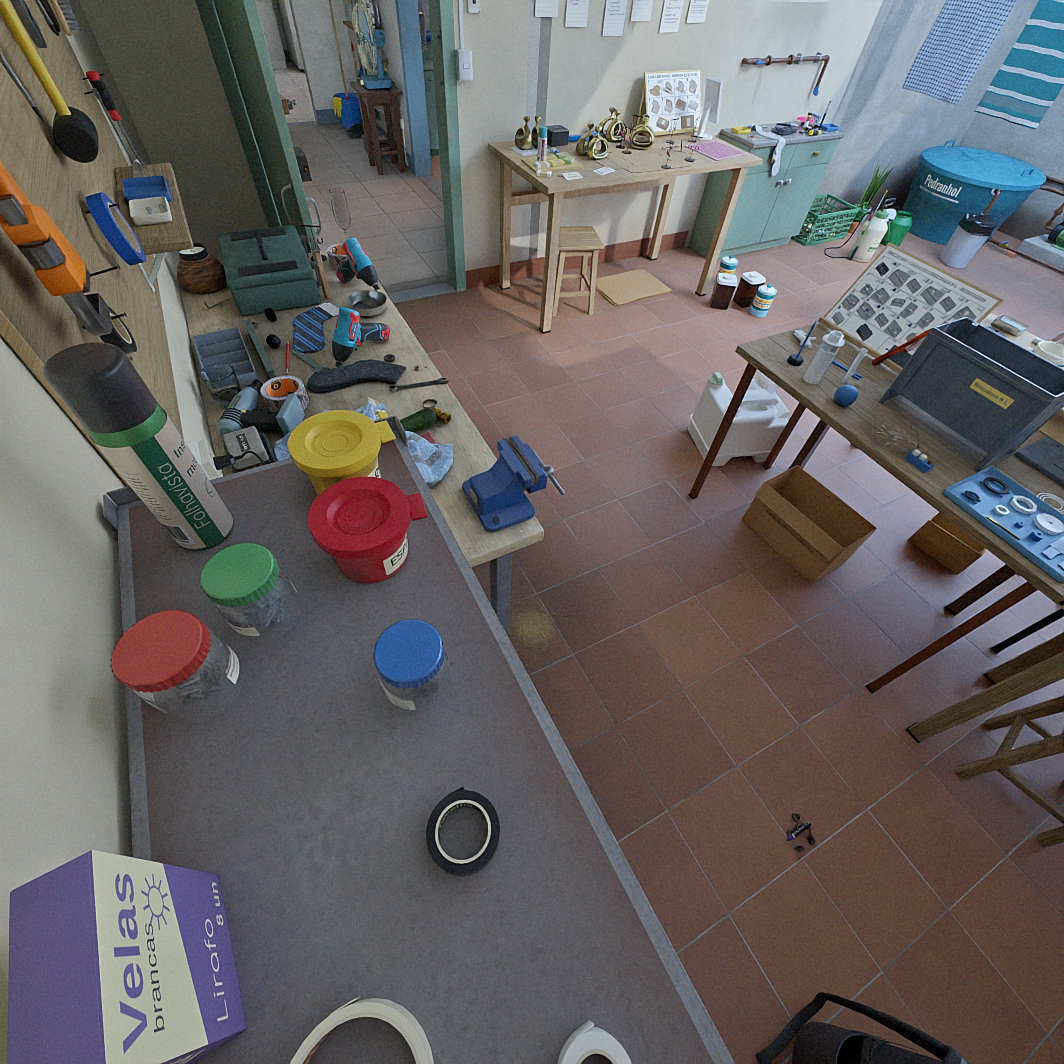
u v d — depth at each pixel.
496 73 2.790
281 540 0.561
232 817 0.397
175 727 0.435
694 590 2.158
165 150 2.407
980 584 2.018
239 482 0.609
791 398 3.036
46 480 0.474
